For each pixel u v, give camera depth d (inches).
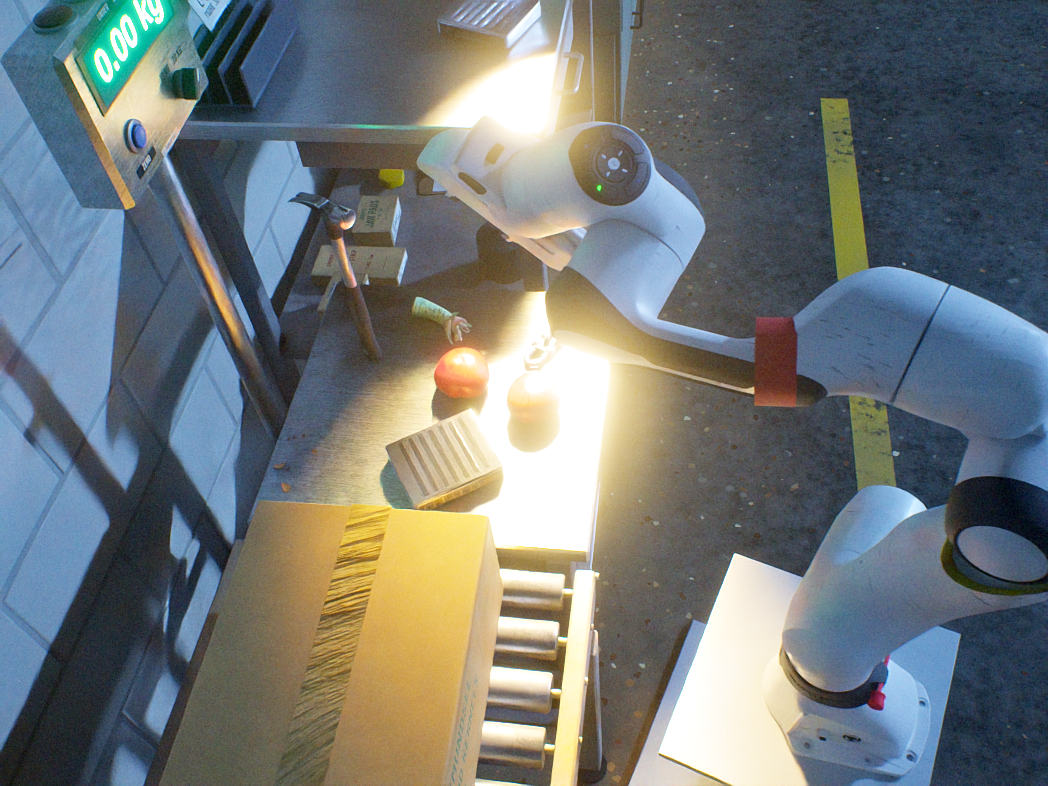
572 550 51.70
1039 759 65.82
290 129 60.45
